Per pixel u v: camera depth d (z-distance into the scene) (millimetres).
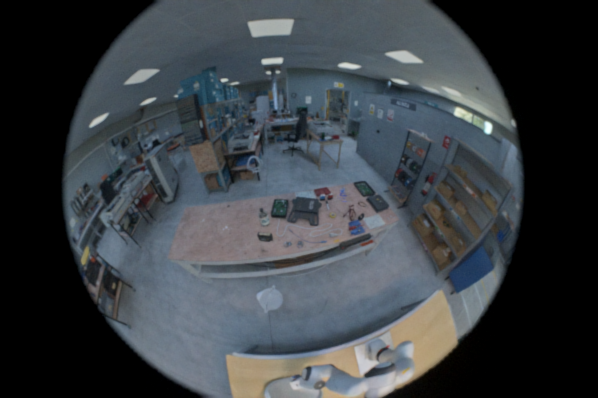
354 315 1057
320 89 4746
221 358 538
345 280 1467
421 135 1638
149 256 1460
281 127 5532
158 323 589
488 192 465
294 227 1264
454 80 863
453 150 1149
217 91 2071
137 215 1712
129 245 1461
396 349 202
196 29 603
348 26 890
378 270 1491
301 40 1579
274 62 3149
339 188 1697
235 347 724
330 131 3413
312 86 4651
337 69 4007
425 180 1806
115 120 1768
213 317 1005
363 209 1393
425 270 1243
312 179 3298
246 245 1107
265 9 600
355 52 1872
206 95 1886
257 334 920
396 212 2309
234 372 245
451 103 2170
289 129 5626
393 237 1880
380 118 2931
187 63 1505
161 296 982
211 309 1091
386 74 3051
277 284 1485
